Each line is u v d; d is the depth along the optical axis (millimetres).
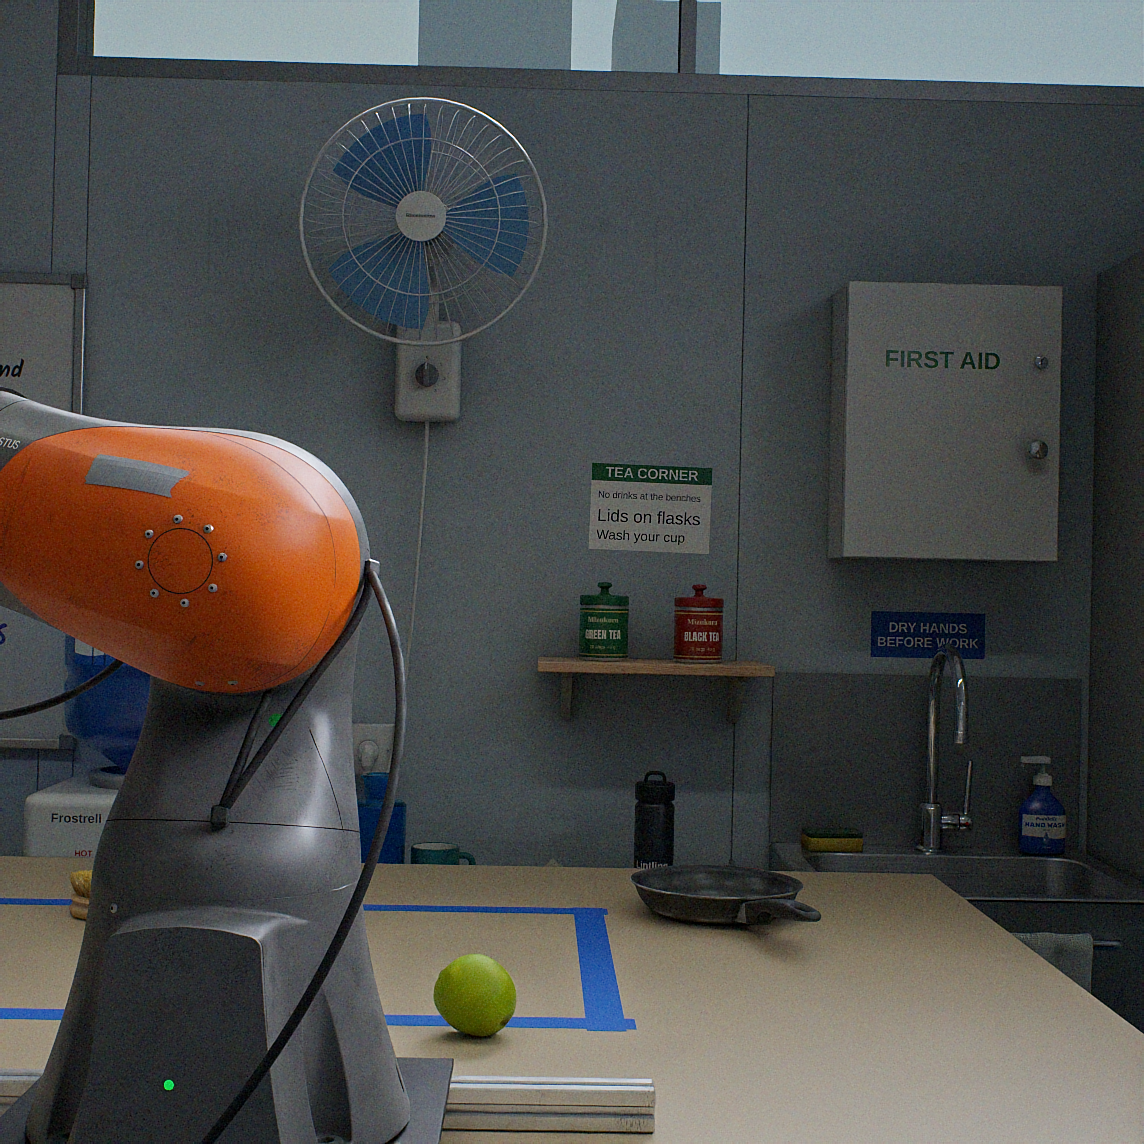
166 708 1080
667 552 2865
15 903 1909
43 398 2833
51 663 2829
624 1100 1162
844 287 2757
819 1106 1233
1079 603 2878
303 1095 977
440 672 2855
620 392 2866
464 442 2860
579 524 2863
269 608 954
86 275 2834
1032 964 1718
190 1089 931
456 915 1899
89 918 1029
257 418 2854
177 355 2852
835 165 2878
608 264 2868
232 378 2854
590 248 2868
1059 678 2869
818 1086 1282
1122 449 2735
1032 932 2417
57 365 2834
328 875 1023
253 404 2854
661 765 2861
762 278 2873
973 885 2764
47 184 2851
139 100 2855
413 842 2852
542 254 2634
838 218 2877
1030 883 2766
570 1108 1166
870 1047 1394
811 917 1703
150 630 952
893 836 2860
